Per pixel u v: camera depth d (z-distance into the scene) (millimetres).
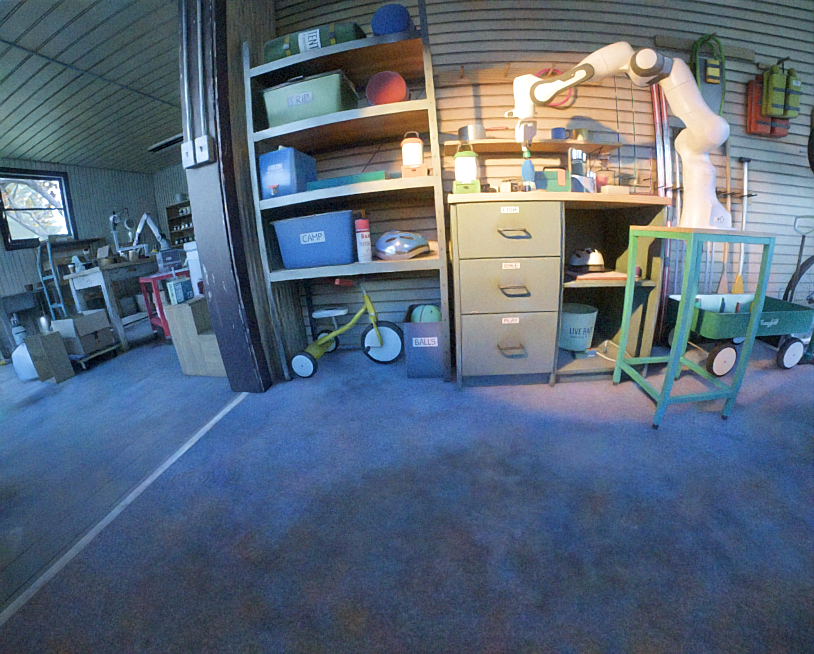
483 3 1239
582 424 1021
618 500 672
